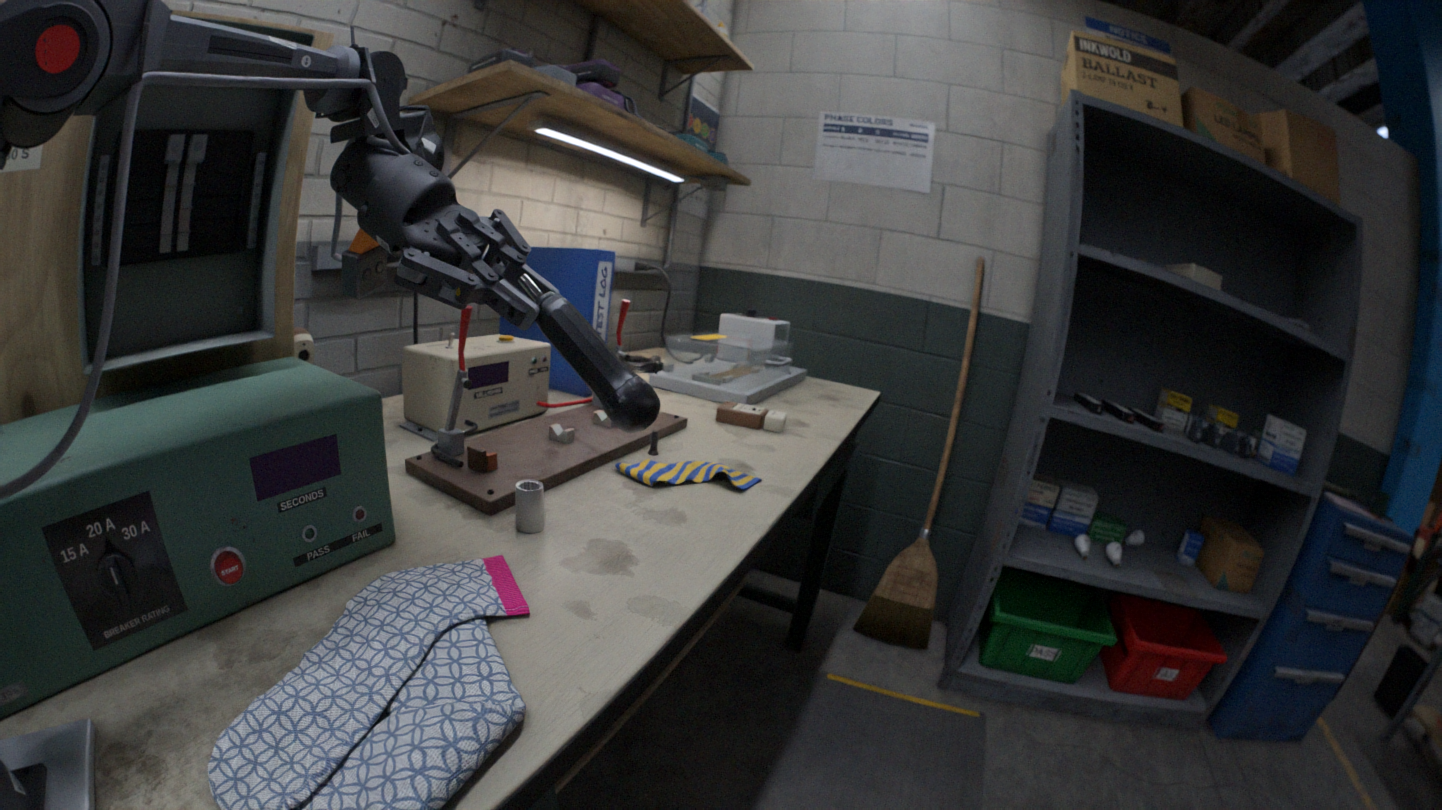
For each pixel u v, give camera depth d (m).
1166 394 1.221
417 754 0.197
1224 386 1.159
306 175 0.597
